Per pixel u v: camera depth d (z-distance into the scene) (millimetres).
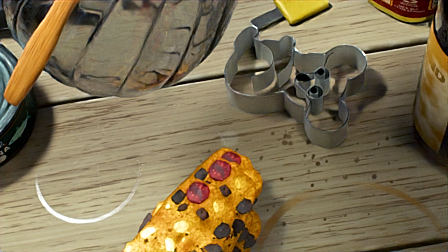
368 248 447
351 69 501
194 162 481
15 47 533
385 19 515
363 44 508
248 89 501
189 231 418
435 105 419
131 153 488
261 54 504
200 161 480
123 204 472
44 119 505
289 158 476
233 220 419
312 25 519
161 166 482
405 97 488
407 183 462
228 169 441
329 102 491
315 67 497
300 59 488
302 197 464
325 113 488
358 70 500
